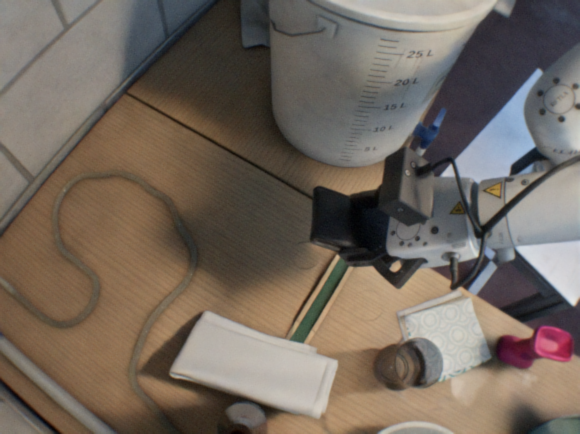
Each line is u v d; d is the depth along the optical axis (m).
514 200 0.374
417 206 0.416
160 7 0.883
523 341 0.669
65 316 0.714
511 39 2.279
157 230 0.785
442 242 0.441
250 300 0.743
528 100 0.366
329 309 0.743
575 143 0.344
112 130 0.866
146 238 0.778
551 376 0.703
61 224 0.781
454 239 0.434
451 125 2.000
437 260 0.461
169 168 0.836
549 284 0.756
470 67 2.161
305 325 0.727
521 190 0.376
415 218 0.428
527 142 0.874
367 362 0.709
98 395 0.666
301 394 0.587
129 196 0.809
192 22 1.020
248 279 0.758
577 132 0.334
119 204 0.802
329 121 0.713
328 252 0.783
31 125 0.730
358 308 0.745
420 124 0.819
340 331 0.728
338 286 0.748
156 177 0.827
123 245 0.771
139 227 0.786
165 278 0.751
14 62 0.618
